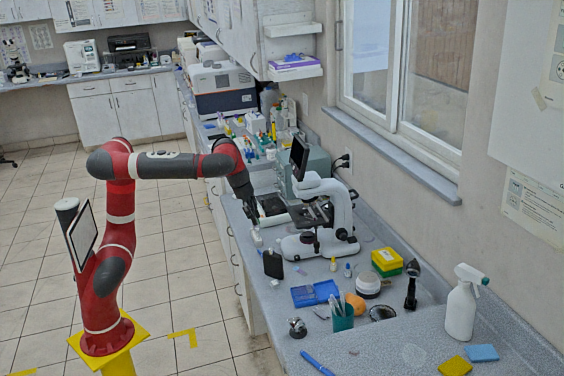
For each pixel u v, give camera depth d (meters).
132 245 1.795
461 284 1.283
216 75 3.254
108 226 1.793
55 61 5.508
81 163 5.259
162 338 2.688
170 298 3.003
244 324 2.737
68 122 5.834
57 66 5.517
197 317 2.822
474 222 1.408
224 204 2.459
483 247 1.389
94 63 5.197
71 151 5.640
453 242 1.536
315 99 2.599
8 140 5.725
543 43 0.650
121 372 1.850
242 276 2.383
